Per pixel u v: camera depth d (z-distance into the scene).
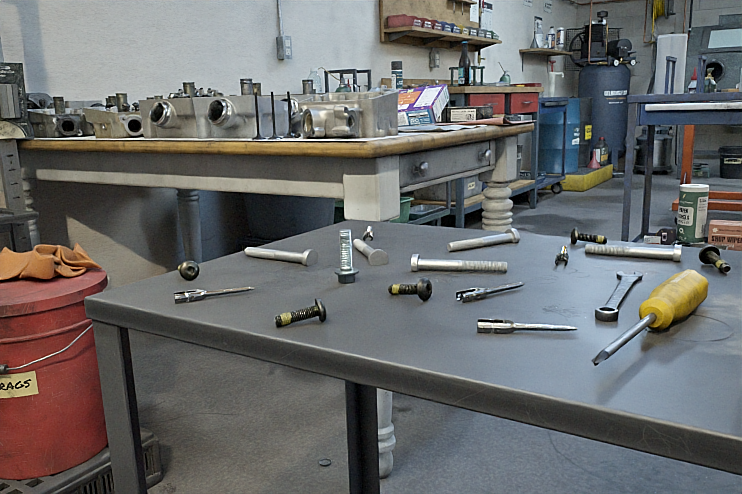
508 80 4.841
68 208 2.327
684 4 6.656
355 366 0.453
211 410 1.839
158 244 2.678
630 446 0.360
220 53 2.865
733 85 5.998
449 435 1.660
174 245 2.749
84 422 1.341
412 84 4.124
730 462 0.333
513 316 0.521
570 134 5.855
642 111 2.703
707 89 2.877
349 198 1.332
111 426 0.640
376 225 0.923
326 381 2.007
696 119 2.603
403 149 1.300
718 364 0.417
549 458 1.540
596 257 0.701
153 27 2.558
